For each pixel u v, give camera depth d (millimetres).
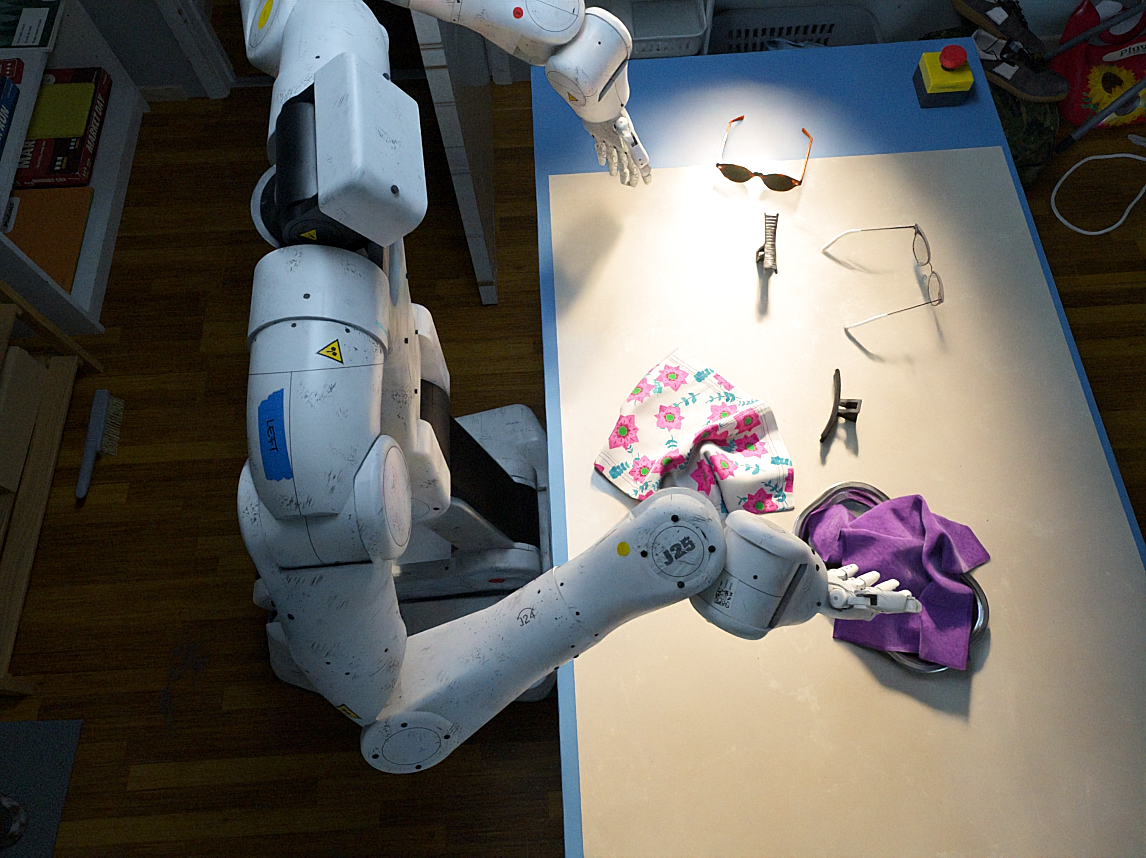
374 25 746
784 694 1021
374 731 728
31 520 1857
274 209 646
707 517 702
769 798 975
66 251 2102
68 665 1825
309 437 565
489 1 983
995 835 955
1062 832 955
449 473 1071
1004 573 1075
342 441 575
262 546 589
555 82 1054
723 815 968
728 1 2276
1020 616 1053
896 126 1380
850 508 1114
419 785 1710
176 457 2019
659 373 1200
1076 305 2133
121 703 1791
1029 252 1273
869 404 1176
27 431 1927
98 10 2216
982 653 1036
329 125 591
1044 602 1059
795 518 1111
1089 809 964
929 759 988
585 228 1311
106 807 1709
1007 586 1068
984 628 1031
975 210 1307
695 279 1267
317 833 1679
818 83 1422
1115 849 947
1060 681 1021
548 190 1344
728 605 717
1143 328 2101
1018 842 952
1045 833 955
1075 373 1188
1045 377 1187
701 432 1116
